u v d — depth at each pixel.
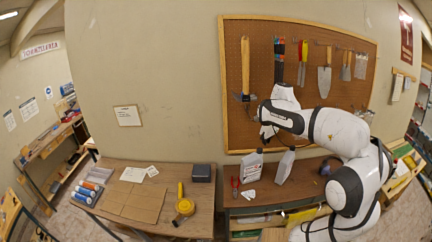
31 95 1.329
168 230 0.674
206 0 0.686
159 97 0.951
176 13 0.722
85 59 0.831
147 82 0.909
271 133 0.746
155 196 0.879
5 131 0.709
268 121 0.521
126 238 1.192
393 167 0.583
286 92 0.567
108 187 0.918
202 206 0.823
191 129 1.046
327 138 0.299
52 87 1.848
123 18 0.722
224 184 1.004
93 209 0.718
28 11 0.482
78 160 2.081
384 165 0.178
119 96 0.957
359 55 0.634
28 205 0.857
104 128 1.089
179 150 1.134
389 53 0.642
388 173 0.175
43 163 1.520
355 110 0.802
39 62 1.417
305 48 0.625
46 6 0.550
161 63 0.854
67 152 2.211
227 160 1.156
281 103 0.542
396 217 0.633
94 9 0.670
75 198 0.754
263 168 1.103
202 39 0.788
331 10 0.626
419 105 0.951
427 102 0.755
